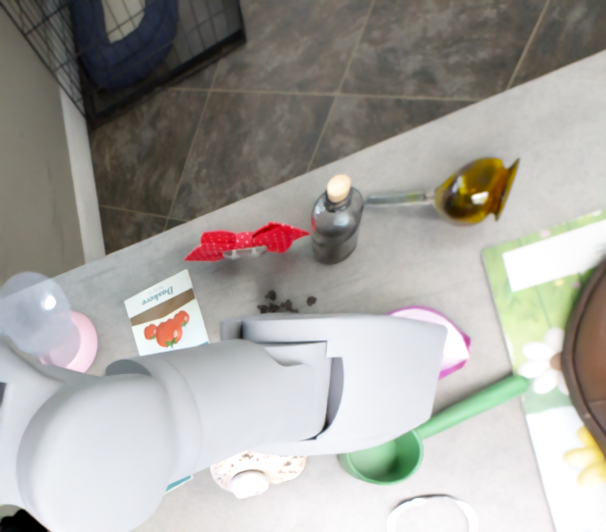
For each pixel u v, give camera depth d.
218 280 0.430
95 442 0.134
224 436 0.185
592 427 0.302
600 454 0.309
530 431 0.326
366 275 0.372
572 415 0.315
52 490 0.131
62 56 1.422
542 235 0.317
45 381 0.137
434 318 0.307
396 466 0.360
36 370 0.135
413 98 1.087
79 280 0.504
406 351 0.223
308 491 0.402
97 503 0.142
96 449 0.135
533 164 0.320
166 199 1.395
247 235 0.380
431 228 0.350
